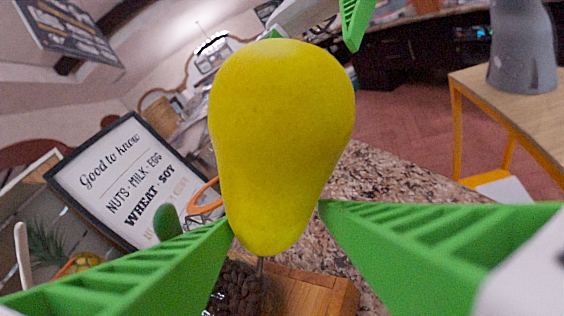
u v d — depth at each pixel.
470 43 0.999
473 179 0.763
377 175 0.277
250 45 0.061
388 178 0.260
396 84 2.280
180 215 0.331
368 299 0.155
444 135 1.271
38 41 0.380
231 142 0.062
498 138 0.903
